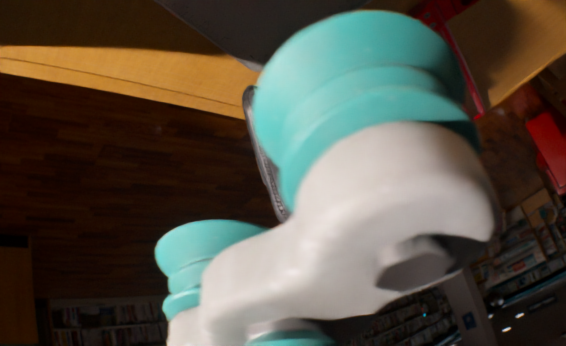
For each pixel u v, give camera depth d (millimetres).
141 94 336
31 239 2207
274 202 320
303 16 303
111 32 263
